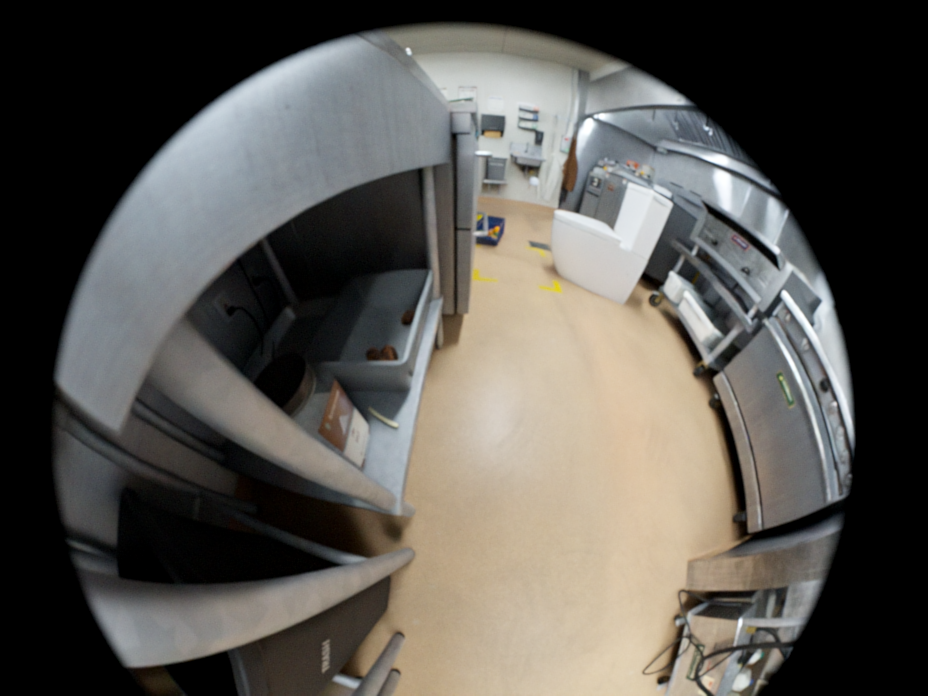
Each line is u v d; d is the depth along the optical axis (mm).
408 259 646
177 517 213
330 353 560
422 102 82
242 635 56
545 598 554
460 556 624
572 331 1012
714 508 593
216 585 65
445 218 504
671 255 935
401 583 588
